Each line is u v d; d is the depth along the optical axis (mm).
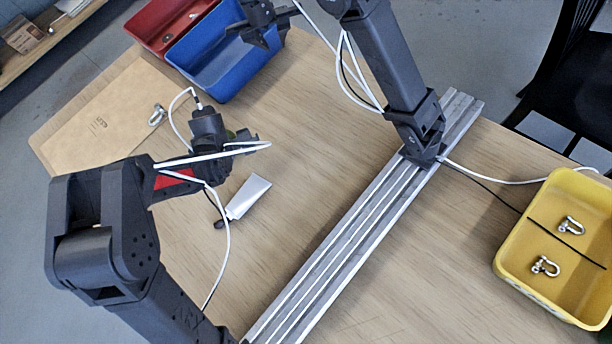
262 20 655
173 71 1004
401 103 531
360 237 620
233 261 698
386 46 461
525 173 641
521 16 1846
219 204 530
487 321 551
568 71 1158
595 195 559
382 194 646
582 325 465
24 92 2607
